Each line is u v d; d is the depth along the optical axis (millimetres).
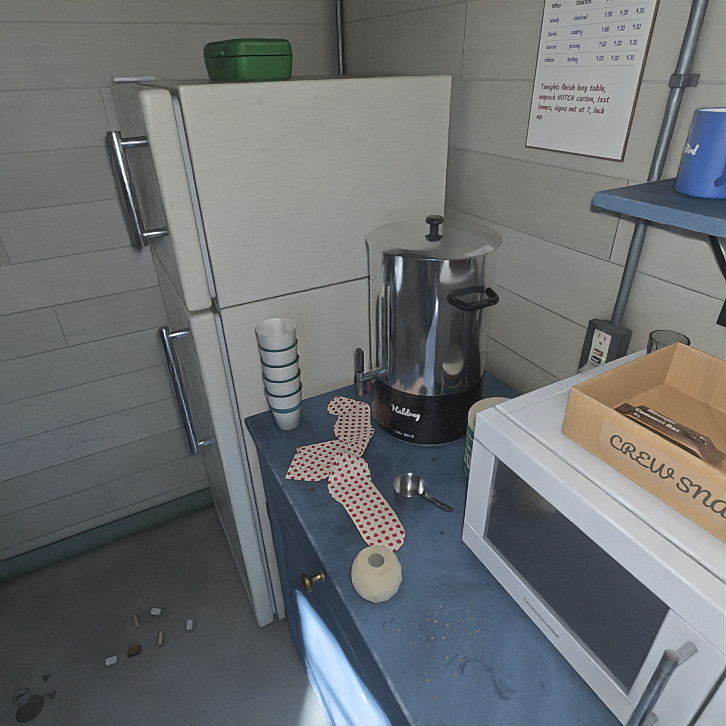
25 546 1788
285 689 1464
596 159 862
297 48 1484
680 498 501
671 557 466
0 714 1425
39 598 1738
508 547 697
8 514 1708
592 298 944
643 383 673
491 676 632
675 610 462
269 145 941
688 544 475
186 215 927
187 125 863
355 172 1046
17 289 1421
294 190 1002
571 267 969
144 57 1321
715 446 588
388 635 681
